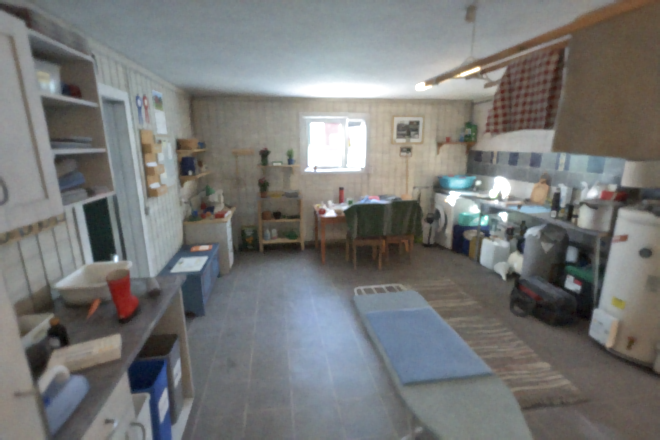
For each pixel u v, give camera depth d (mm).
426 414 979
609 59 929
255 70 3051
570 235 3666
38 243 1589
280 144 5001
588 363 2496
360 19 1805
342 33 2034
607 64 935
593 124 983
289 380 2337
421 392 1065
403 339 1345
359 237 4275
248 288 3824
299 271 4321
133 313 1498
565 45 1231
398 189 5483
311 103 4931
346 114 5038
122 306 1427
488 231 4969
